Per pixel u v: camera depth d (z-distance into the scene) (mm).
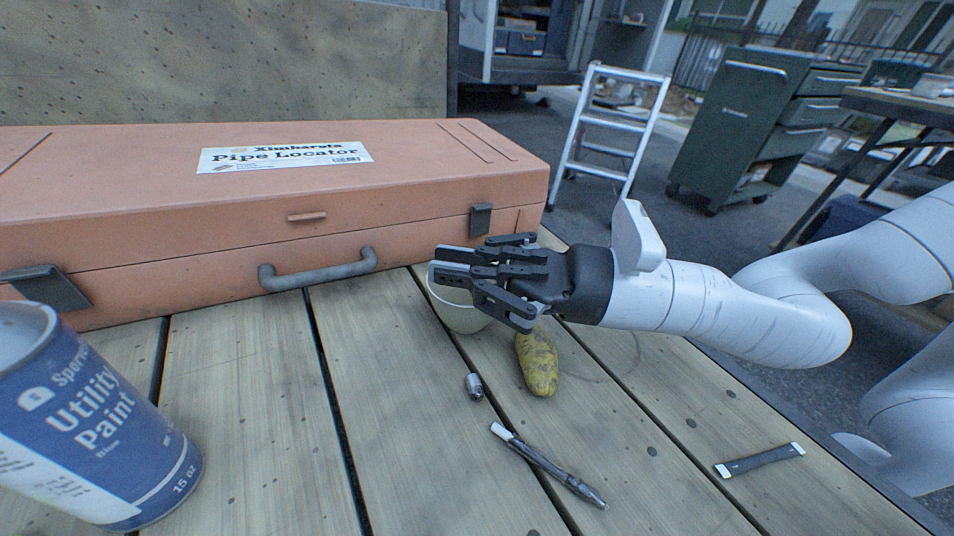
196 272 372
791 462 336
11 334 156
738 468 318
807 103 1758
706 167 2174
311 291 449
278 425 309
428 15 689
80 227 305
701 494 302
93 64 514
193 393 324
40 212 294
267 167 413
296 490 271
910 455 387
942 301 1168
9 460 166
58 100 518
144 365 340
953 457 363
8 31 461
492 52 2451
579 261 279
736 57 1889
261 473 278
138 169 374
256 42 588
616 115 2059
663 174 2888
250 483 271
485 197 497
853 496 316
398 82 736
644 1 3069
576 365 400
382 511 267
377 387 351
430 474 292
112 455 201
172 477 242
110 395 196
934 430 376
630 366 409
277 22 586
